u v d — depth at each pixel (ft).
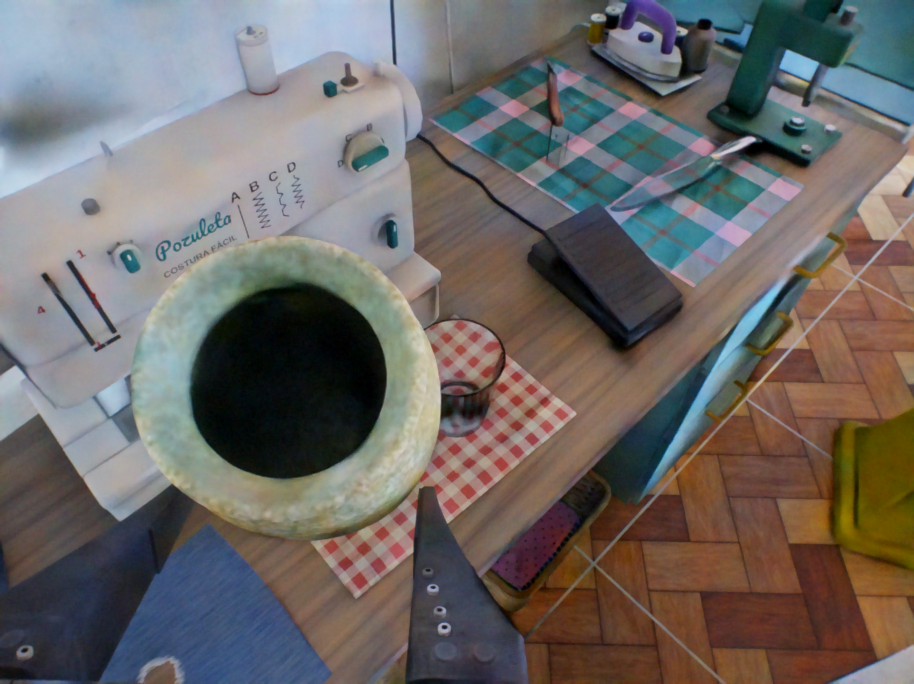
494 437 2.168
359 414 0.892
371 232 2.029
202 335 0.517
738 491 4.712
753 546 4.466
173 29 2.380
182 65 2.482
